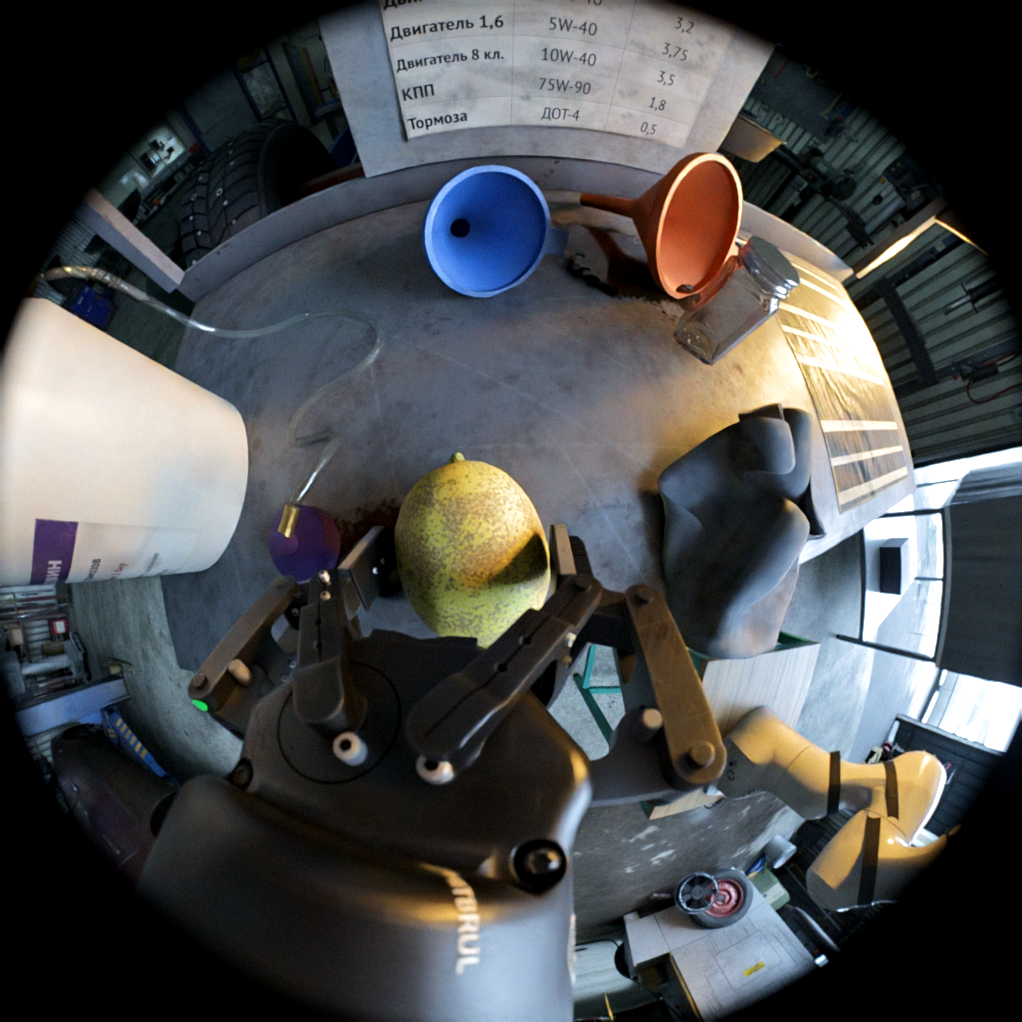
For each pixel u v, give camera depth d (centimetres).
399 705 5.2
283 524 14.0
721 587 16.0
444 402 18.6
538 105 9.7
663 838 100.1
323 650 5.7
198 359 17.6
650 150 14.0
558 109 10.1
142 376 6.8
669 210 16.4
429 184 18.1
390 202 19.1
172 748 81.8
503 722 5.0
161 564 10.5
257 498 17.4
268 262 18.8
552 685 7.3
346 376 18.4
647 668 5.8
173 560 11.4
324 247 19.2
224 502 14.7
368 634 17.3
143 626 89.6
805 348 21.6
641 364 19.6
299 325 18.4
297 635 8.8
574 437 18.9
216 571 16.7
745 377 20.3
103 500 5.2
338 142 40.2
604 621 8.2
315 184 23.2
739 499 19.0
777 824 102.7
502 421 18.7
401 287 19.1
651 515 18.8
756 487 18.0
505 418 18.7
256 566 17.0
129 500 6.9
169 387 9.1
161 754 78.3
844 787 12.8
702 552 18.5
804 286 23.2
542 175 18.9
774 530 15.0
